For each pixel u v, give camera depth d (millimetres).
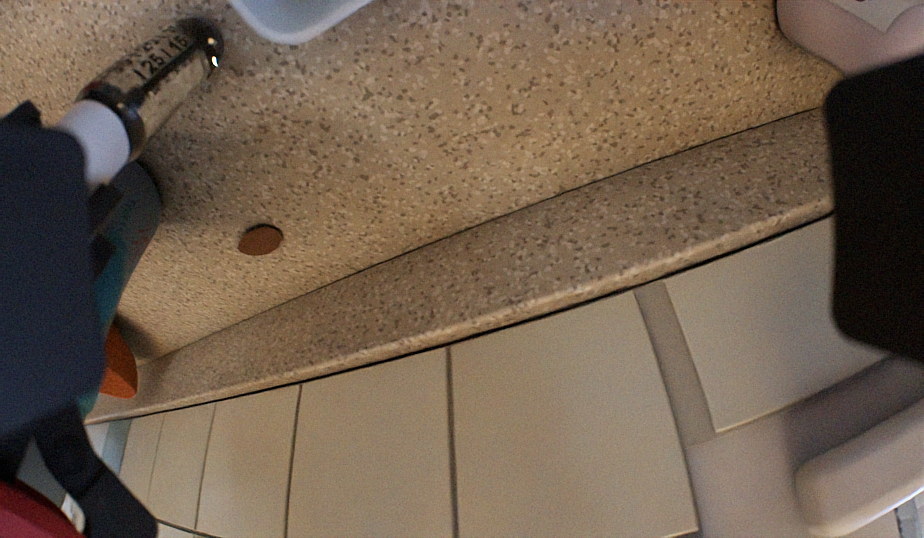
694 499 105
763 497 96
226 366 252
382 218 204
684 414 123
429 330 185
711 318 135
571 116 162
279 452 195
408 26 127
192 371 274
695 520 99
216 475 207
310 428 195
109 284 100
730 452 111
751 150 155
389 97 151
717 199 151
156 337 295
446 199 197
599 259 164
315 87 143
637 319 150
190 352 293
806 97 144
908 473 54
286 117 152
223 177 172
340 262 230
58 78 106
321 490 169
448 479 147
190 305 257
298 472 181
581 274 164
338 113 154
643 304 155
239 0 73
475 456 148
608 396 139
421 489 149
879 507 56
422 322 190
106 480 53
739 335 125
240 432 219
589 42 134
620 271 156
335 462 175
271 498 178
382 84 146
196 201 182
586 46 136
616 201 177
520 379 159
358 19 123
